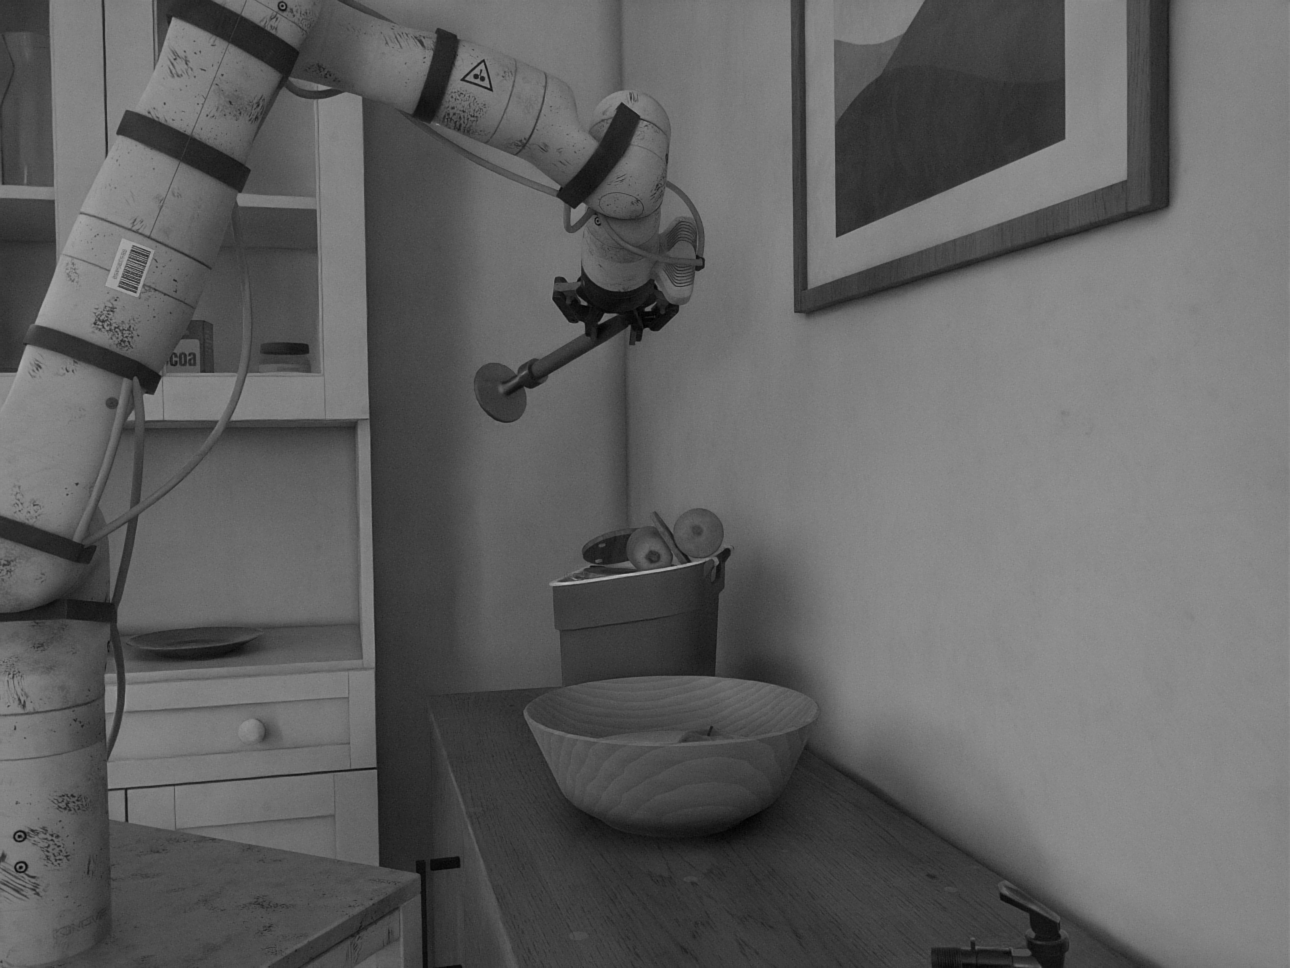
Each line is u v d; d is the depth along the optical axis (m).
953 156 0.980
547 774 1.209
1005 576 0.931
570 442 2.145
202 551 1.953
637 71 2.027
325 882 0.904
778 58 1.382
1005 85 0.901
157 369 0.786
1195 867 0.727
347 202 1.635
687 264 1.081
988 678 0.959
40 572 0.747
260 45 0.770
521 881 0.911
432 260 2.070
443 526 2.089
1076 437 0.837
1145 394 0.763
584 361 2.147
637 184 0.919
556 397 2.135
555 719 1.124
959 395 0.994
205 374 1.596
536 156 0.911
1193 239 0.717
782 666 1.414
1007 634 0.930
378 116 2.039
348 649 1.762
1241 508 0.684
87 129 1.545
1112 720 0.804
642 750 0.941
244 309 0.844
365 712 1.662
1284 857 0.657
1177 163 0.729
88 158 1.546
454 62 0.861
